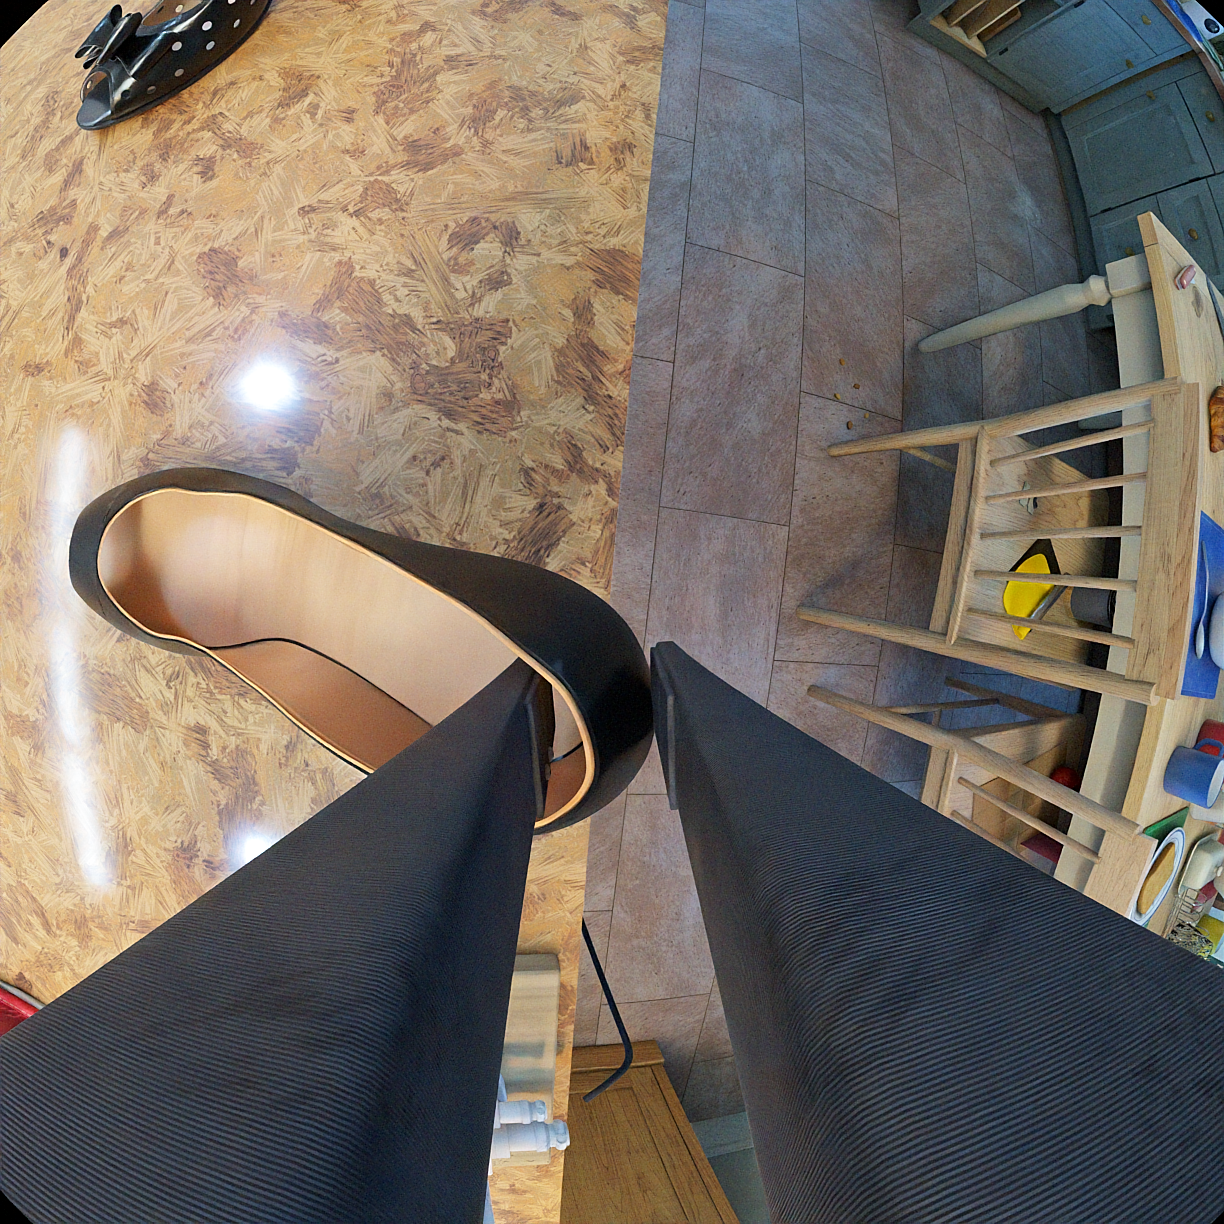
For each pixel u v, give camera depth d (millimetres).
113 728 204
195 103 168
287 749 228
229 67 168
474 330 227
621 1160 949
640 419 1167
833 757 56
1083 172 1285
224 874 224
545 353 235
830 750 58
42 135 136
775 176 1169
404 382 223
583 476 246
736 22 1081
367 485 225
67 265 166
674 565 1220
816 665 1332
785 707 1325
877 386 1294
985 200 1336
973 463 886
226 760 221
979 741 918
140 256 179
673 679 89
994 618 801
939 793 948
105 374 184
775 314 1210
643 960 1322
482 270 224
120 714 205
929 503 1367
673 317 1157
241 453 209
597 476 247
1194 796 604
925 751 1456
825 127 1183
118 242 174
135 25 103
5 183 135
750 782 52
